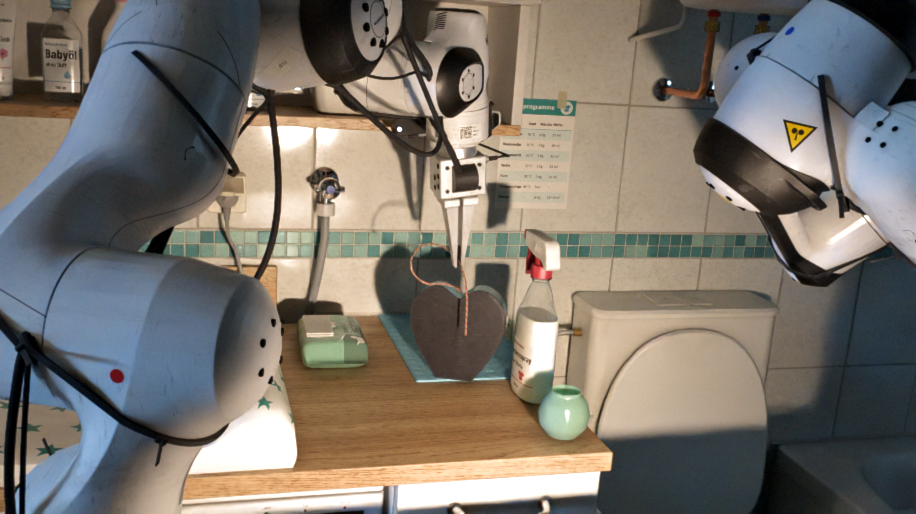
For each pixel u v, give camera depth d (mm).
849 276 2000
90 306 555
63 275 568
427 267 1735
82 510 580
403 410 1306
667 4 1730
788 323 1988
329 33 735
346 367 1448
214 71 650
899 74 732
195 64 641
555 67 1702
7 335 554
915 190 694
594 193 1788
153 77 626
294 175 1625
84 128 616
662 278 1876
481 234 1747
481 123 1250
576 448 1223
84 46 1471
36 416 1143
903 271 2035
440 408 1322
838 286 1999
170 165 618
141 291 557
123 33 647
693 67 1776
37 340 556
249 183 1607
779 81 735
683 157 1820
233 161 654
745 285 1934
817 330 2014
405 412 1299
